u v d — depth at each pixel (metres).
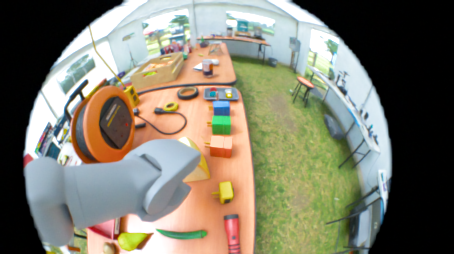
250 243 0.299
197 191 0.379
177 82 0.698
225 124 0.424
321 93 2.065
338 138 1.298
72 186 0.063
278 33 1.758
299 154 1.254
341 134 1.204
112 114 0.293
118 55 2.465
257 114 1.560
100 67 2.120
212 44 0.865
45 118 0.740
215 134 0.472
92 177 0.087
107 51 1.977
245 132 0.472
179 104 0.575
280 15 1.017
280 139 1.359
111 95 0.270
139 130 0.515
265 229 0.943
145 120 0.524
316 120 1.528
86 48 0.976
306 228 0.876
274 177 1.155
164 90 0.661
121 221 0.338
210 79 0.688
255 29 1.719
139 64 1.321
